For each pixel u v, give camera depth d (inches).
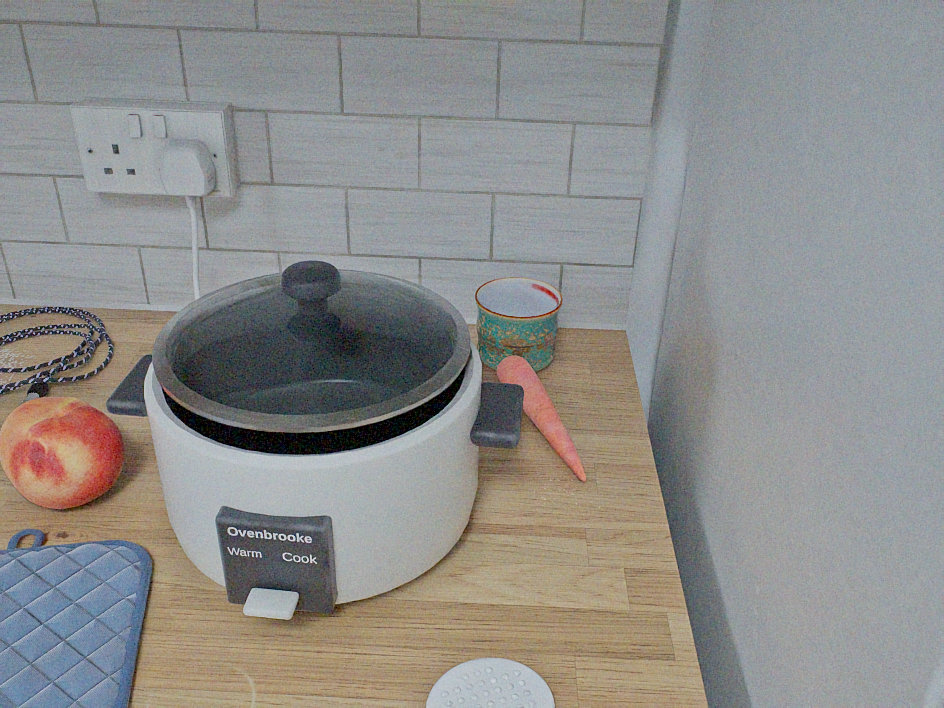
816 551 18.68
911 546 14.55
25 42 33.35
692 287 31.35
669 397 34.51
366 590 23.88
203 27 32.83
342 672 22.86
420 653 23.44
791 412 20.59
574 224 36.29
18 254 37.92
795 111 21.20
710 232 29.07
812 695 18.54
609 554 26.79
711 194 29.15
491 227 36.49
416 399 22.19
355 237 36.94
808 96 20.35
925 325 14.41
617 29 32.33
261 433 21.39
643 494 29.21
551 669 23.12
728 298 26.51
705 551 27.94
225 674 22.70
